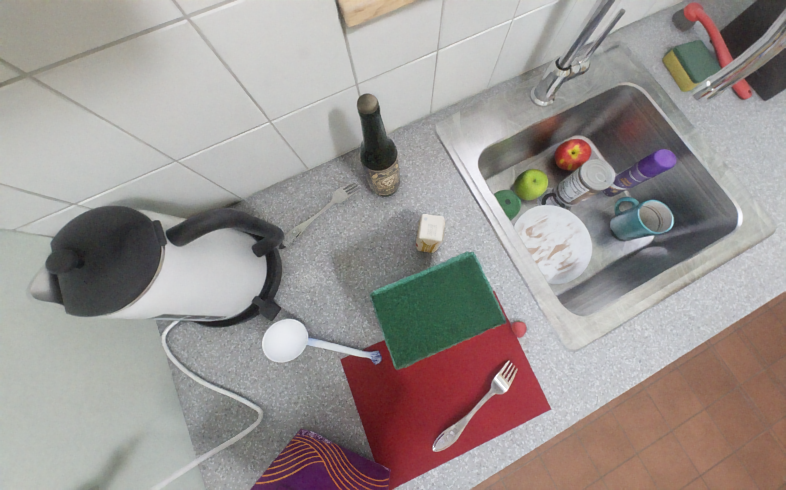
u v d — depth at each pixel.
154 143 0.337
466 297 0.297
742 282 0.494
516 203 0.627
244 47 0.289
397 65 0.409
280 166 0.490
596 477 1.195
